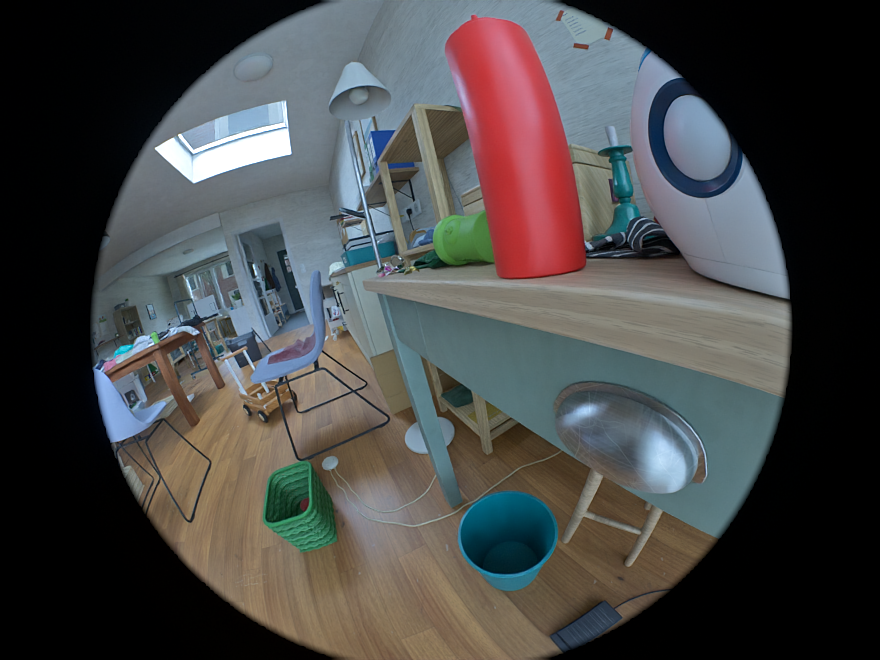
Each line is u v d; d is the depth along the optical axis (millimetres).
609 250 159
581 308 90
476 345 227
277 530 496
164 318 4629
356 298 1145
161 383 2931
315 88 1477
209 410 1657
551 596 356
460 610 374
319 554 555
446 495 669
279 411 1493
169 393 2308
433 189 593
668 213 61
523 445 881
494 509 499
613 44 239
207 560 420
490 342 204
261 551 535
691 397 74
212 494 768
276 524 490
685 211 51
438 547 564
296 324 4936
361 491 808
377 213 2001
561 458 771
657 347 66
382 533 630
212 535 546
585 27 250
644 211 414
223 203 2987
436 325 295
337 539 613
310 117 1907
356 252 1119
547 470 741
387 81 1072
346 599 412
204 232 3145
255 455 1061
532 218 110
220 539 540
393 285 307
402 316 413
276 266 6796
